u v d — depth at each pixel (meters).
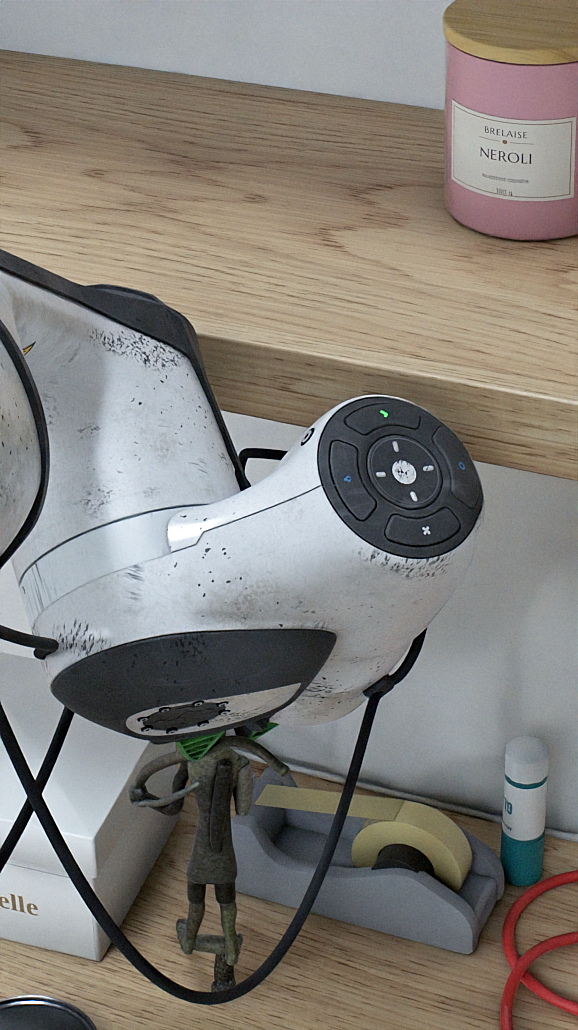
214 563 0.844
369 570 0.838
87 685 0.851
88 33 1.240
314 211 1.064
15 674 1.338
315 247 1.031
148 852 1.312
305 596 0.848
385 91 1.174
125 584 0.845
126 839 1.271
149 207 1.077
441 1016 1.203
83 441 0.872
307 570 0.842
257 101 1.183
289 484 0.848
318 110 1.168
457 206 1.039
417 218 1.052
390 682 0.952
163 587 0.843
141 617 0.839
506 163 1.008
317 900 1.272
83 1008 1.224
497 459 0.928
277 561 0.842
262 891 1.289
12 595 1.458
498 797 1.353
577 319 0.959
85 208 1.080
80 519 0.860
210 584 0.842
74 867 0.733
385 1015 1.206
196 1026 1.207
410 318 0.968
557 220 1.018
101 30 1.235
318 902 1.273
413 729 1.358
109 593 0.846
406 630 0.887
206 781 1.144
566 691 1.294
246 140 1.140
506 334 0.951
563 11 1.018
